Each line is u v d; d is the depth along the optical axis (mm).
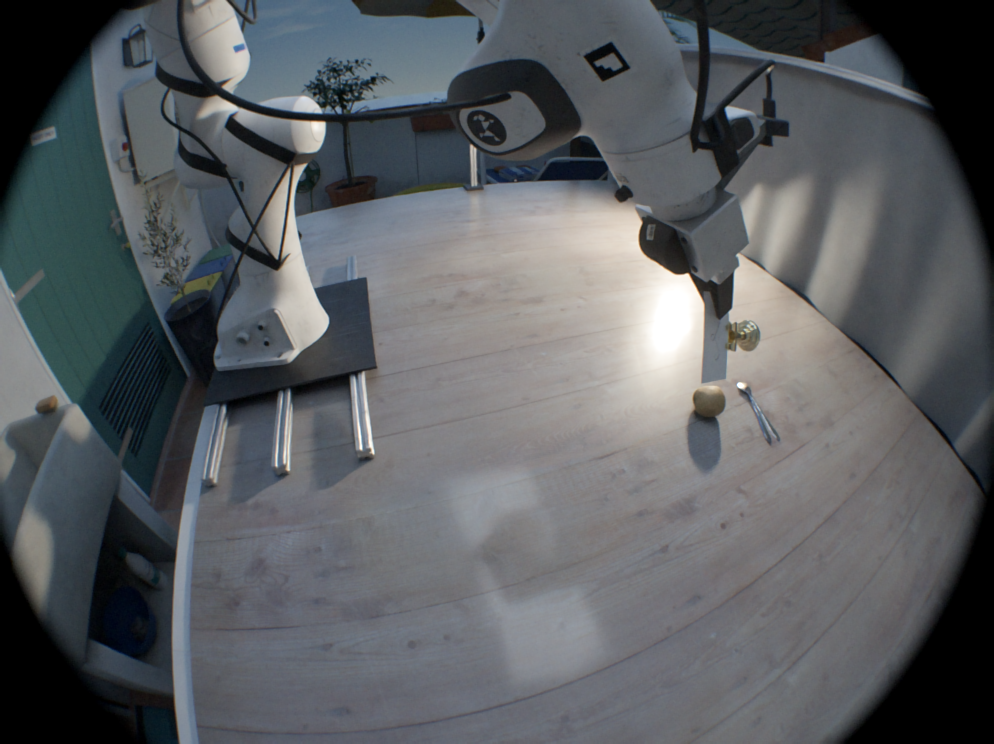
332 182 3415
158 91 999
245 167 397
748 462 440
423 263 867
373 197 3316
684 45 816
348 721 231
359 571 355
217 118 353
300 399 545
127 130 1074
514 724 238
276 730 208
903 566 260
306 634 294
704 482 425
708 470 438
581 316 696
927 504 313
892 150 396
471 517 409
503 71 195
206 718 195
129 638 641
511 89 198
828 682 196
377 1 1935
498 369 591
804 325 694
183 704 199
